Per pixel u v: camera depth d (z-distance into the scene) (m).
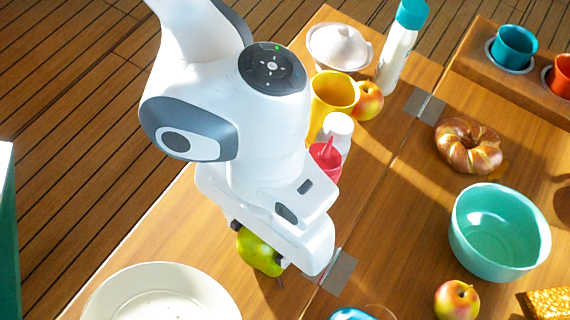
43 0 2.386
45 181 1.984
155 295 1.004
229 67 0.797
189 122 0.806
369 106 1.248
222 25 0.872
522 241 1.177
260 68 0.789
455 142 1.264
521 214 1.175
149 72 2.299
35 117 2.103
